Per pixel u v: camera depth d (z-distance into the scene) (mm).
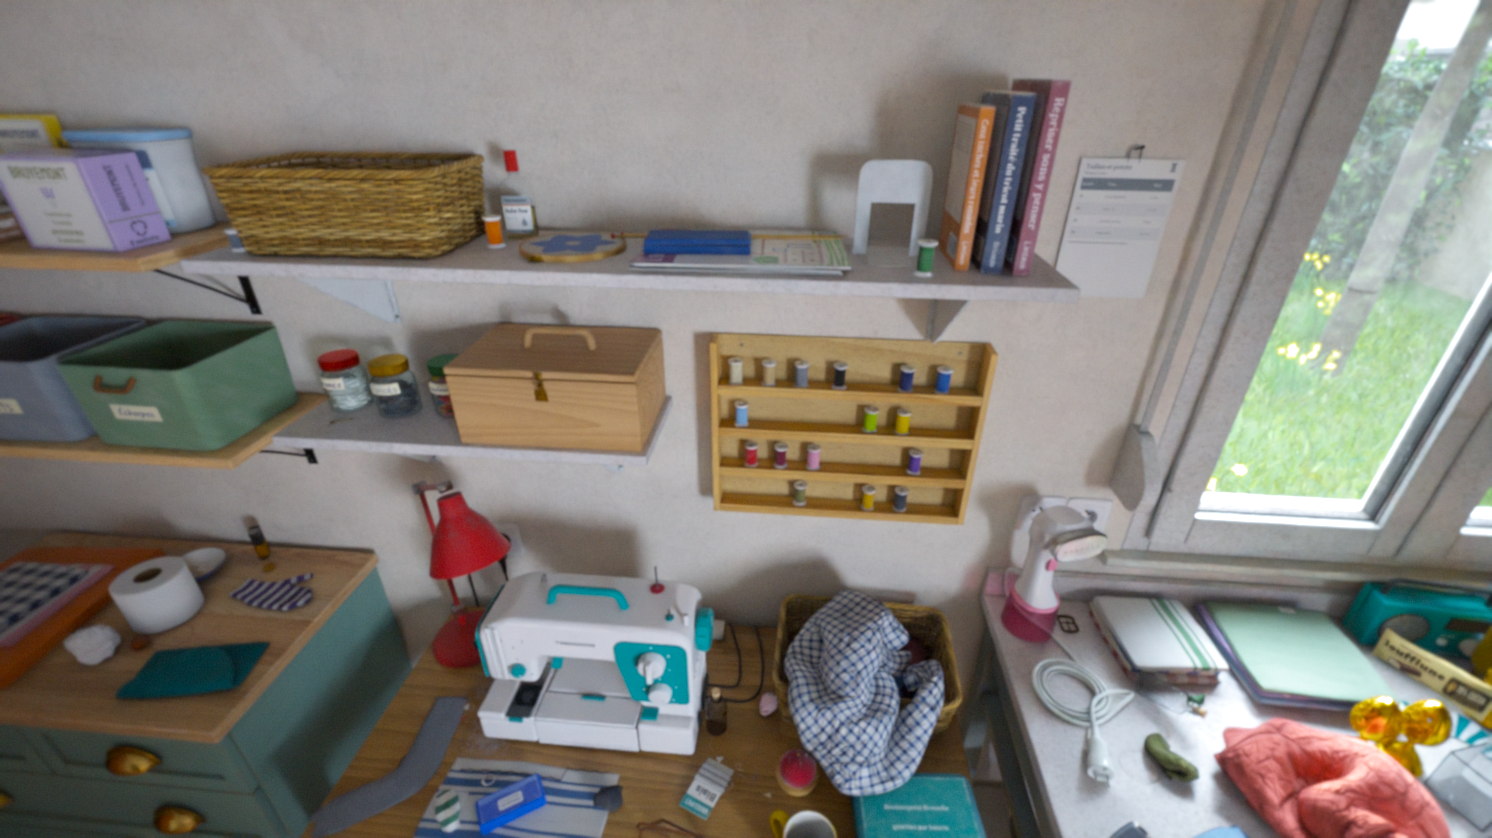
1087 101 913
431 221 868
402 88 986
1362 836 820
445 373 981
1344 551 1209
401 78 979
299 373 1250
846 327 1105
